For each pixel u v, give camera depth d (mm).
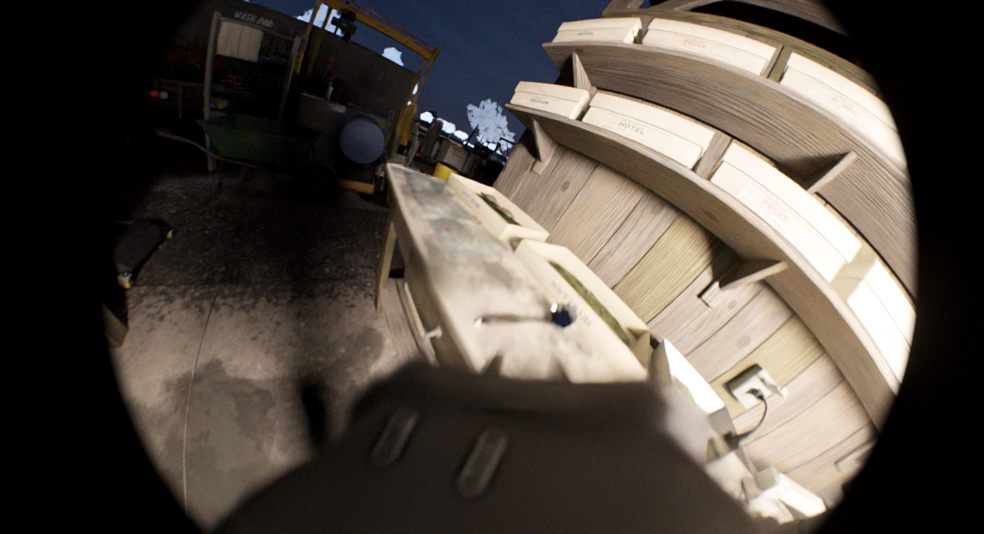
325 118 1110
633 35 316
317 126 1098
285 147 762
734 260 367
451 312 237
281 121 859
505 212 724
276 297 603
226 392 239
